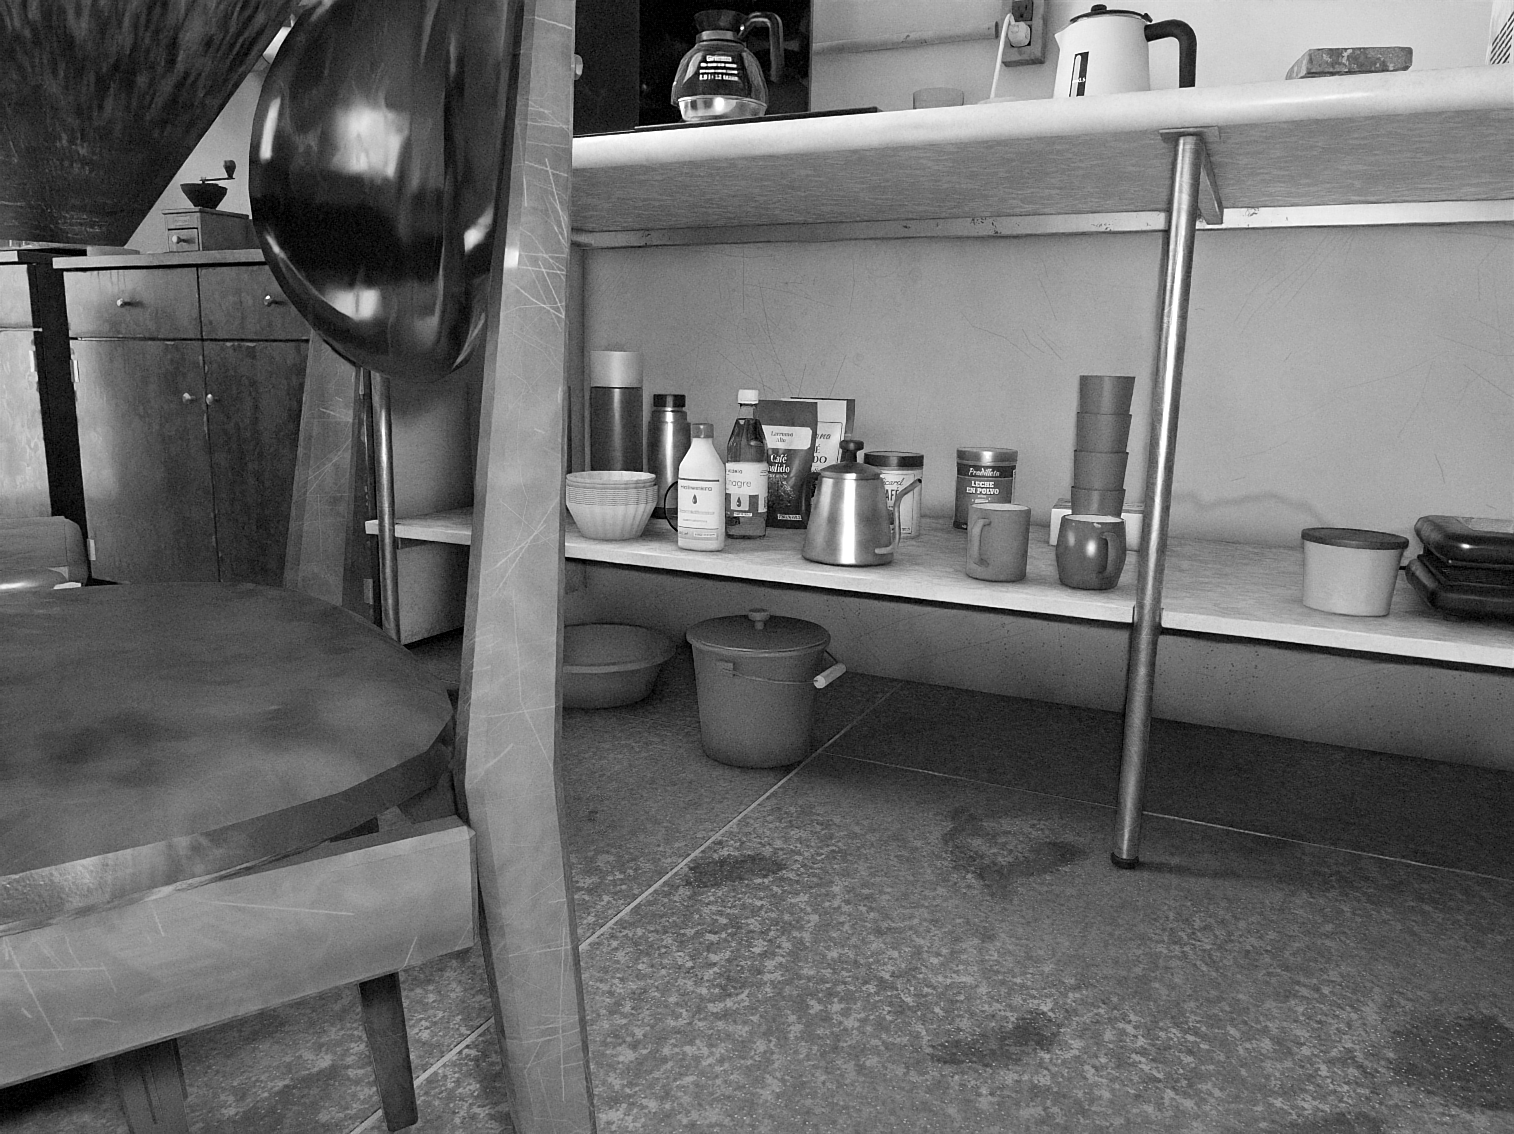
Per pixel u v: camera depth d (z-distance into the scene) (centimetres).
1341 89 104.1
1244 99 107.9
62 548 80.4
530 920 44.5
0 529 88.2
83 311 232.9
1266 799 151.3
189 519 228.2
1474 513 160.9
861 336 198.6
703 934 112.4
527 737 43.3
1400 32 155.3
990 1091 88.8
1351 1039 96.6
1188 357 174.8
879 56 188.9
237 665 49.8
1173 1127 84.9
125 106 41.6
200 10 29.7
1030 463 188.8
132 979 35.8
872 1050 93.9
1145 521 122.4
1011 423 189.1
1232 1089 89.6
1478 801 152.0
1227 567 152.7
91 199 67.5
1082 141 120.6
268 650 52.5
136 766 37.6
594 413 192.2
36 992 34.2
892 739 172.6
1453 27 152.5
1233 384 172.6
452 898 42.1
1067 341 182.8
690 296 212.7
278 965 38.6
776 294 204.7
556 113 42.1
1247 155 125.9
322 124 63.1
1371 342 163.2
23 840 32.7
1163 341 118.3
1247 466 173.6
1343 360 165.2
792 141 129.6
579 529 166.4
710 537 155.3
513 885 43.8
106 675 47.6
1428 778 160.5
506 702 42.7
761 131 131.0
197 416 222.0
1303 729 176.2
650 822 139.5
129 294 225.3
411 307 53.4
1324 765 165.0
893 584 138.1
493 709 42.4
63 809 34.0
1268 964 108.8
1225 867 130.2
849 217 187.4
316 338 68.2
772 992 102.3
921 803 147.5
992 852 133.0
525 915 44.4
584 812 142.1
